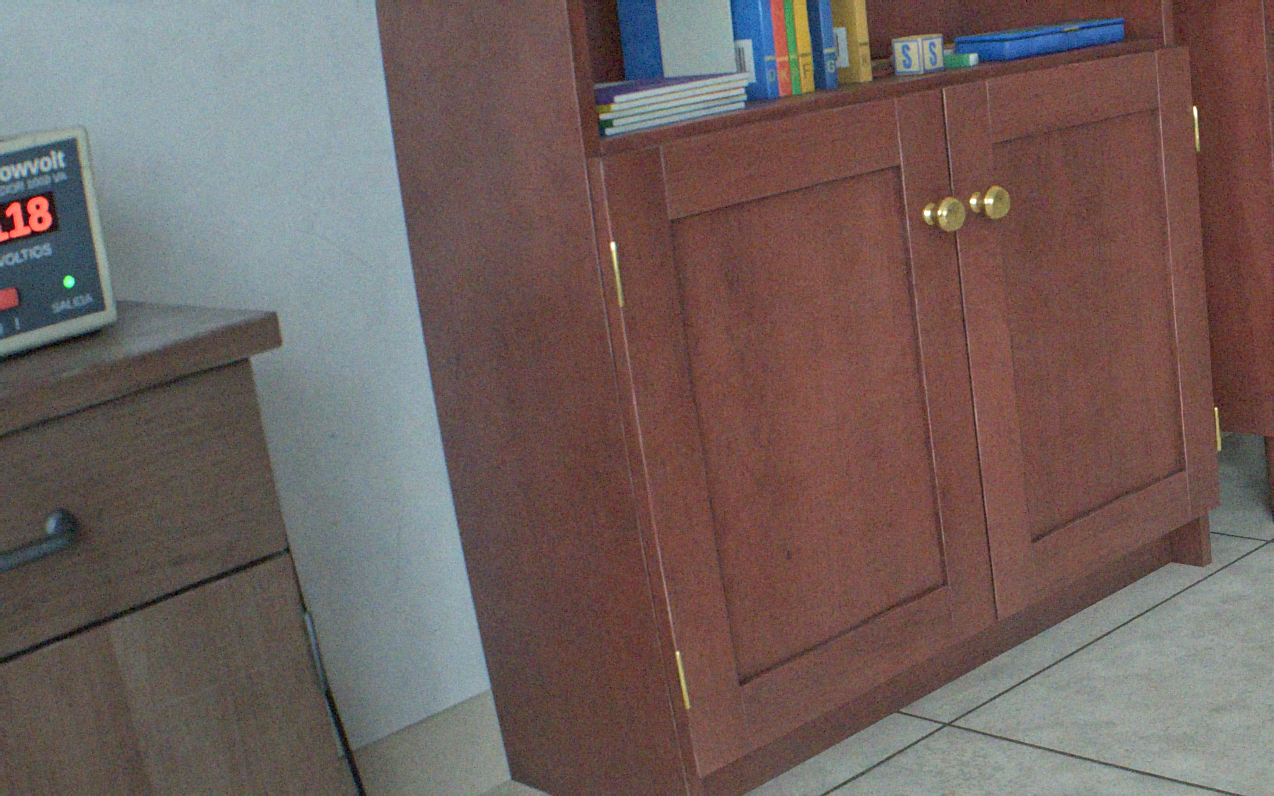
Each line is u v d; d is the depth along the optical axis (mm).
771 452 1542
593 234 1367
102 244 967
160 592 951
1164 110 1922
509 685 1638
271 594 1014
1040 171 1783
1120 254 1907
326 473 1497
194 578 969
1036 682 1848
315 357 1472
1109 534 1944
